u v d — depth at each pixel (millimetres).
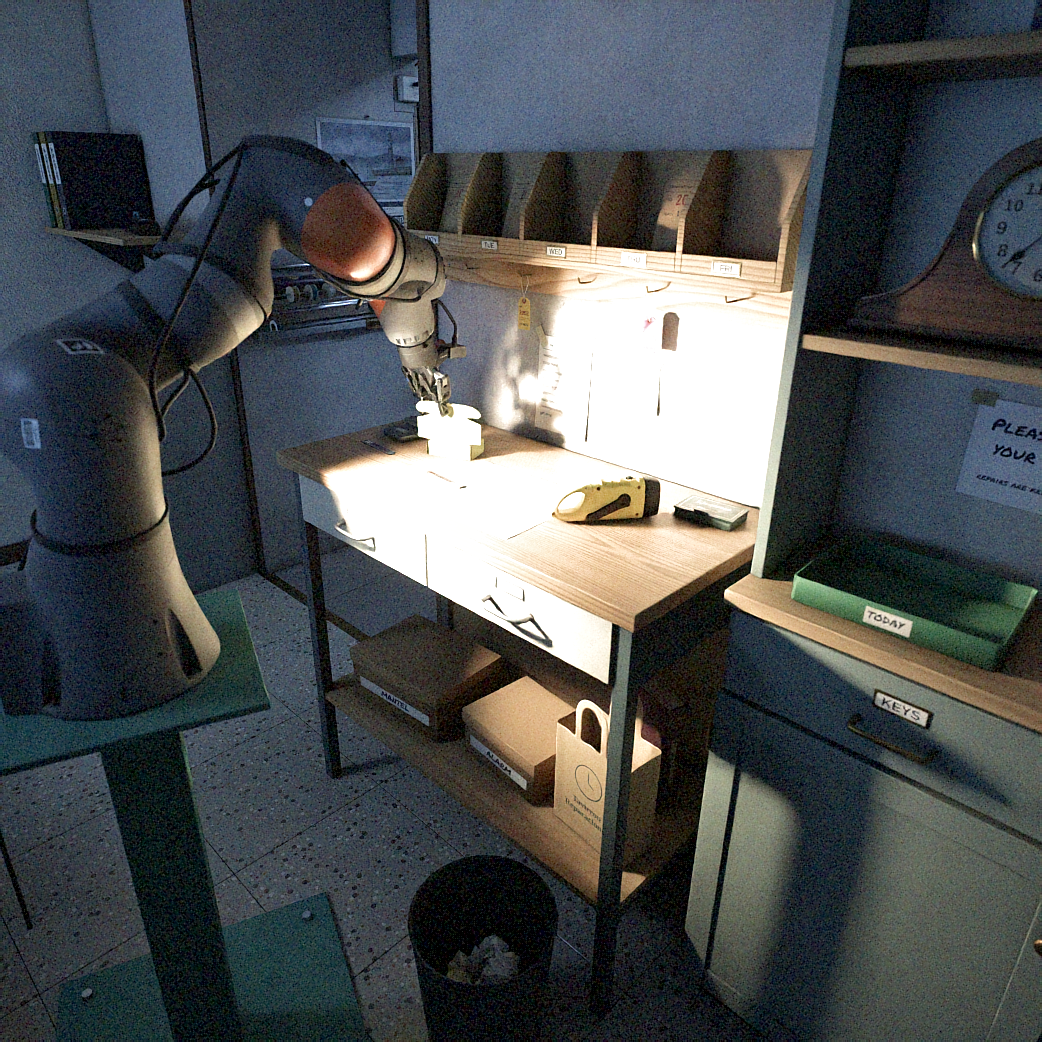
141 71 2650
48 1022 1458
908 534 1252
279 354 2846
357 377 3118
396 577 3073
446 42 1666
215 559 2944
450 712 1778
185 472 2761
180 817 1140
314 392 2997
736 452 1451
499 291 1762
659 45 1335
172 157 2666
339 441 1769
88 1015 1458
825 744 1119
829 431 1213
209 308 948
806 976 1272
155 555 975
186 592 1049
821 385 1141
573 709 1718
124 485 891
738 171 1292
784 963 1298
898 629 1035
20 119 2749
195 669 1046
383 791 2011
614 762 1242
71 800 1969
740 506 1450
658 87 1358
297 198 1015
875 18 944
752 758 1225
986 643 964
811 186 979
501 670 2038
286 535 3093
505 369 1818
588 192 1510
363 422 3202
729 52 1256
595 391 1647
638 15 1346
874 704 1045
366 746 2168
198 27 2348
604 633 1169
